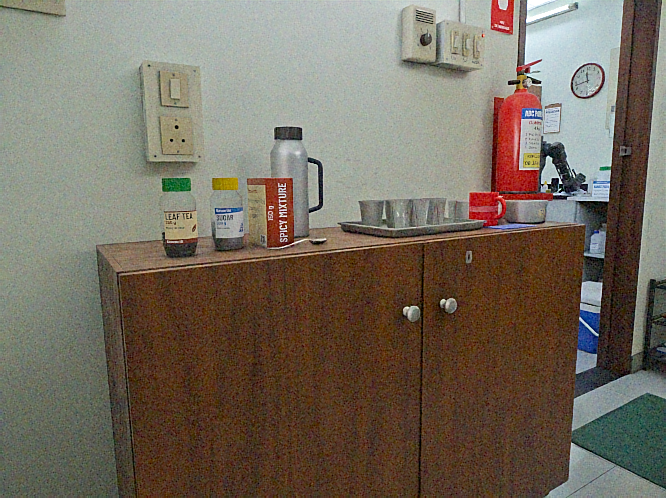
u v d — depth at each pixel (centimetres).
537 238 121.0
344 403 93.2
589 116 379.9
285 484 88.0
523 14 164.7
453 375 109.8
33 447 99.1
